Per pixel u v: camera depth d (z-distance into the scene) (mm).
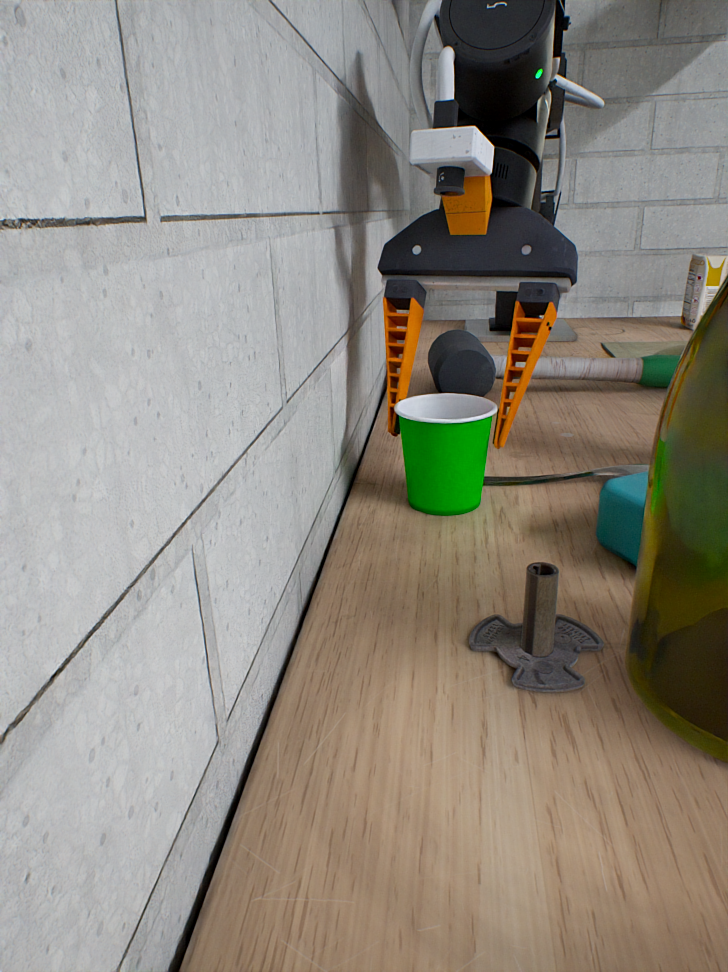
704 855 196
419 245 433
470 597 331
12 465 110
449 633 303
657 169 1093
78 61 127
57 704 124
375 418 657
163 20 164
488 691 266
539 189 857
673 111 1061
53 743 122
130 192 149
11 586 110
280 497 287
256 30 242
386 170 732
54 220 120
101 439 138
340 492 448
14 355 110
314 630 309
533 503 432
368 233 580
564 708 256
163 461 168
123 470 147
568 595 329
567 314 1192
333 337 412
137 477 154
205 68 193
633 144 1084
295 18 301
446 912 183
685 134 1071
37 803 118
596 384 710
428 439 399
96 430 136
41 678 119
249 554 243
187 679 186
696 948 172
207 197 196
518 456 514
